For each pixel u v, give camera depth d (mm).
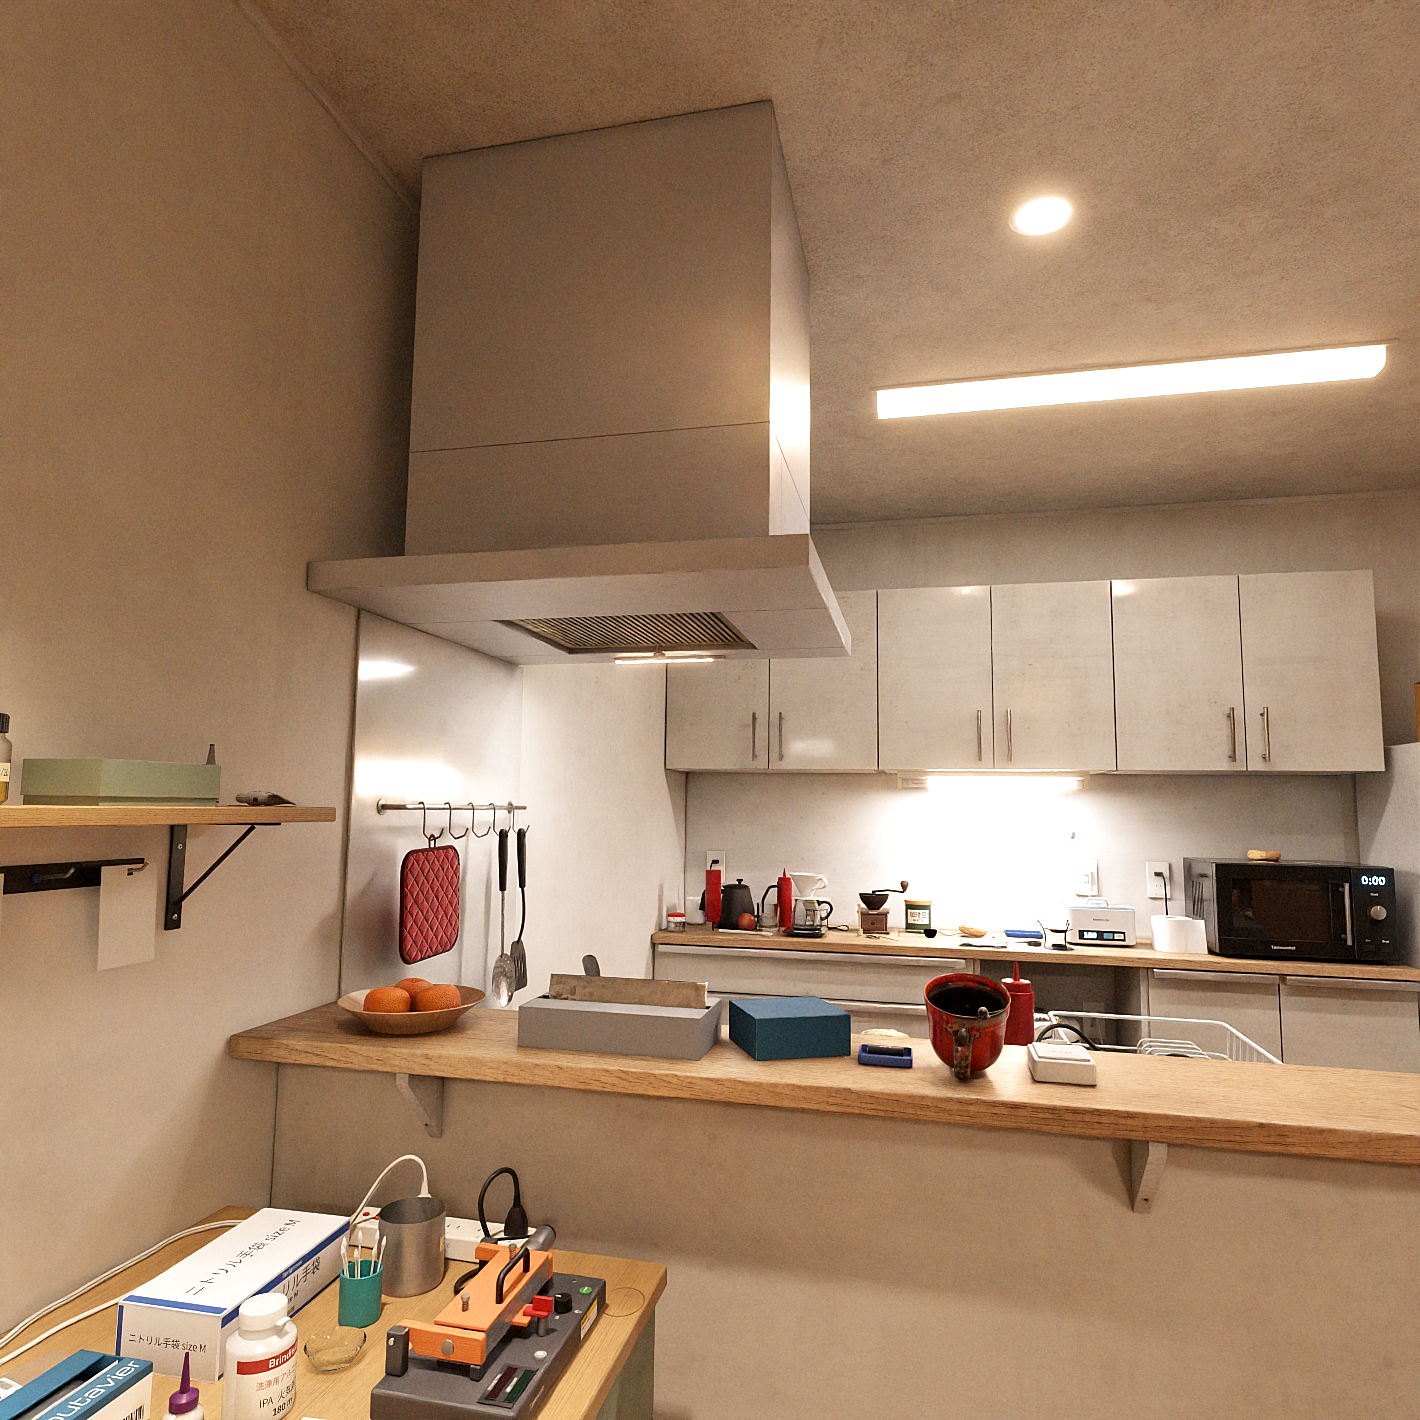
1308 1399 980
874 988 2946
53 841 975
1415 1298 967
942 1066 1111
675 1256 1150
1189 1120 943
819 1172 1120
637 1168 1172
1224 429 2637
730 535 1373
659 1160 1167
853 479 3078
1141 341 2151
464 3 1267
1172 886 3149
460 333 1517
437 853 1598
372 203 1560
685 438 1405
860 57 1349
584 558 1274
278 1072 1306
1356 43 1313
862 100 1431
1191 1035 2722
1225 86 1394
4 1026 921
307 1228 1019
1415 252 1797
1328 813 3061
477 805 1797
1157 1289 1023
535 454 1462
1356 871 2682
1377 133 1485
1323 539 3154
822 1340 1100
